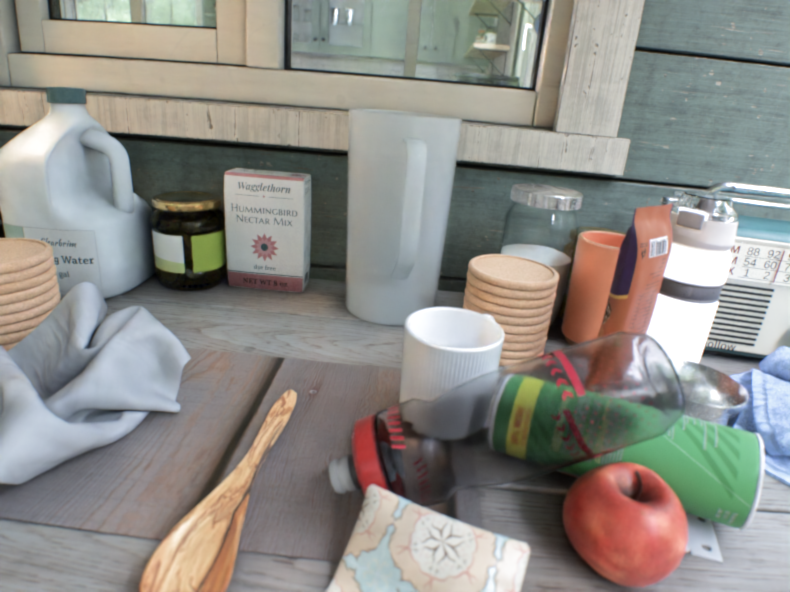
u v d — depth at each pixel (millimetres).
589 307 572
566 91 663
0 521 307
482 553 272
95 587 274
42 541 297
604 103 665
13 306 462
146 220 676
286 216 662
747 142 688
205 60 736
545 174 723
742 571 317
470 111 723
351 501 349
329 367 517
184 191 697
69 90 583
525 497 368
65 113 588
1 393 344
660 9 637
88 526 309
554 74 699
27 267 464
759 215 721
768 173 700
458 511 348
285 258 683
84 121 601
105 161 660
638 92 674
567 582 302
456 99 718
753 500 309
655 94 673
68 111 590
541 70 701
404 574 273
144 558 294
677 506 292
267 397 458
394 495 301
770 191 573
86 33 731
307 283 731
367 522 293
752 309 571
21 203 572
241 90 730
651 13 639
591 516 296
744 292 566
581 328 584
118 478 350
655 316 521
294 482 362
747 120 678
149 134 713
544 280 525
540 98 711
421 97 720
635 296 445
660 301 514
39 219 577
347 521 332
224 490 335
